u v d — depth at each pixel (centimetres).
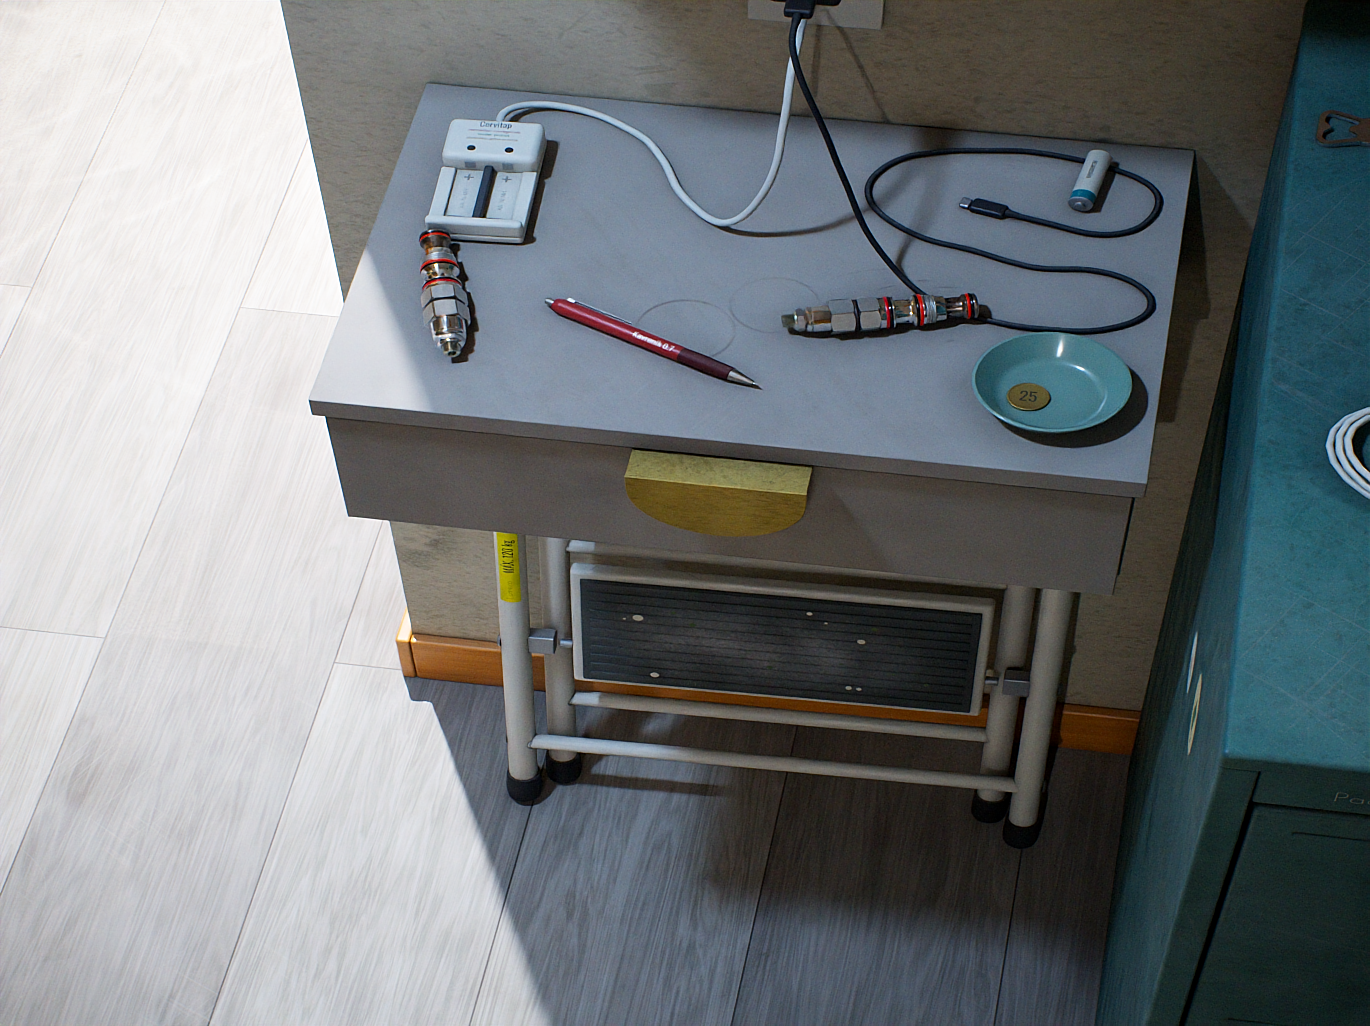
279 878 251.4
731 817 254.4
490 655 258.4
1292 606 145.6
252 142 307.0
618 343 178.9
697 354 176.9
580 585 232.2
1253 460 151.7
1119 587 235.8
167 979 245.5
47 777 258.2
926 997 243.2
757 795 255.7
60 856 253.2
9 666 265.7
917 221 184.8
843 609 230.4
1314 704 141.9
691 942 246.8
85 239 298.7
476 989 244.4
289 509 276.4
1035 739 239.2
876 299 177.9
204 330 290.7
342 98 196.4
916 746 258.6
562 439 176.3
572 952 246.4
